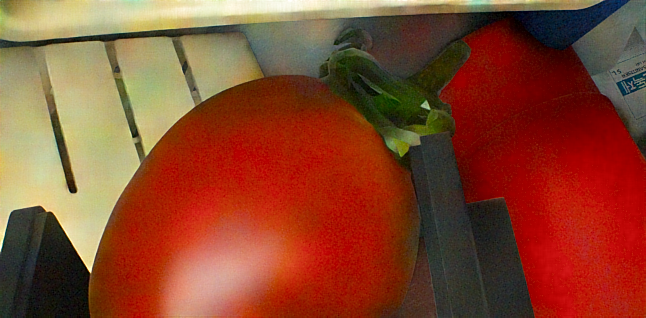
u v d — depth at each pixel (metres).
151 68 0.241
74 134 0.219
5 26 0.092
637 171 0.284
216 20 0.106
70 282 0.152
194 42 0.252
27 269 0.138
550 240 0.275
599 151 0.283
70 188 0.306
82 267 0.159
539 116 0.290
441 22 0.302
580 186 0.277
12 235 0.143
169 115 0.234
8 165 0.206
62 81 0.227
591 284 0.264
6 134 0.211
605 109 0.297
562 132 0.286
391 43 0.303
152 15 0.101
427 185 0.133
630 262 0.263
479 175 0.299
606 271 0.264
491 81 0.302
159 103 0.235
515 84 0.298
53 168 0.211
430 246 0.125
